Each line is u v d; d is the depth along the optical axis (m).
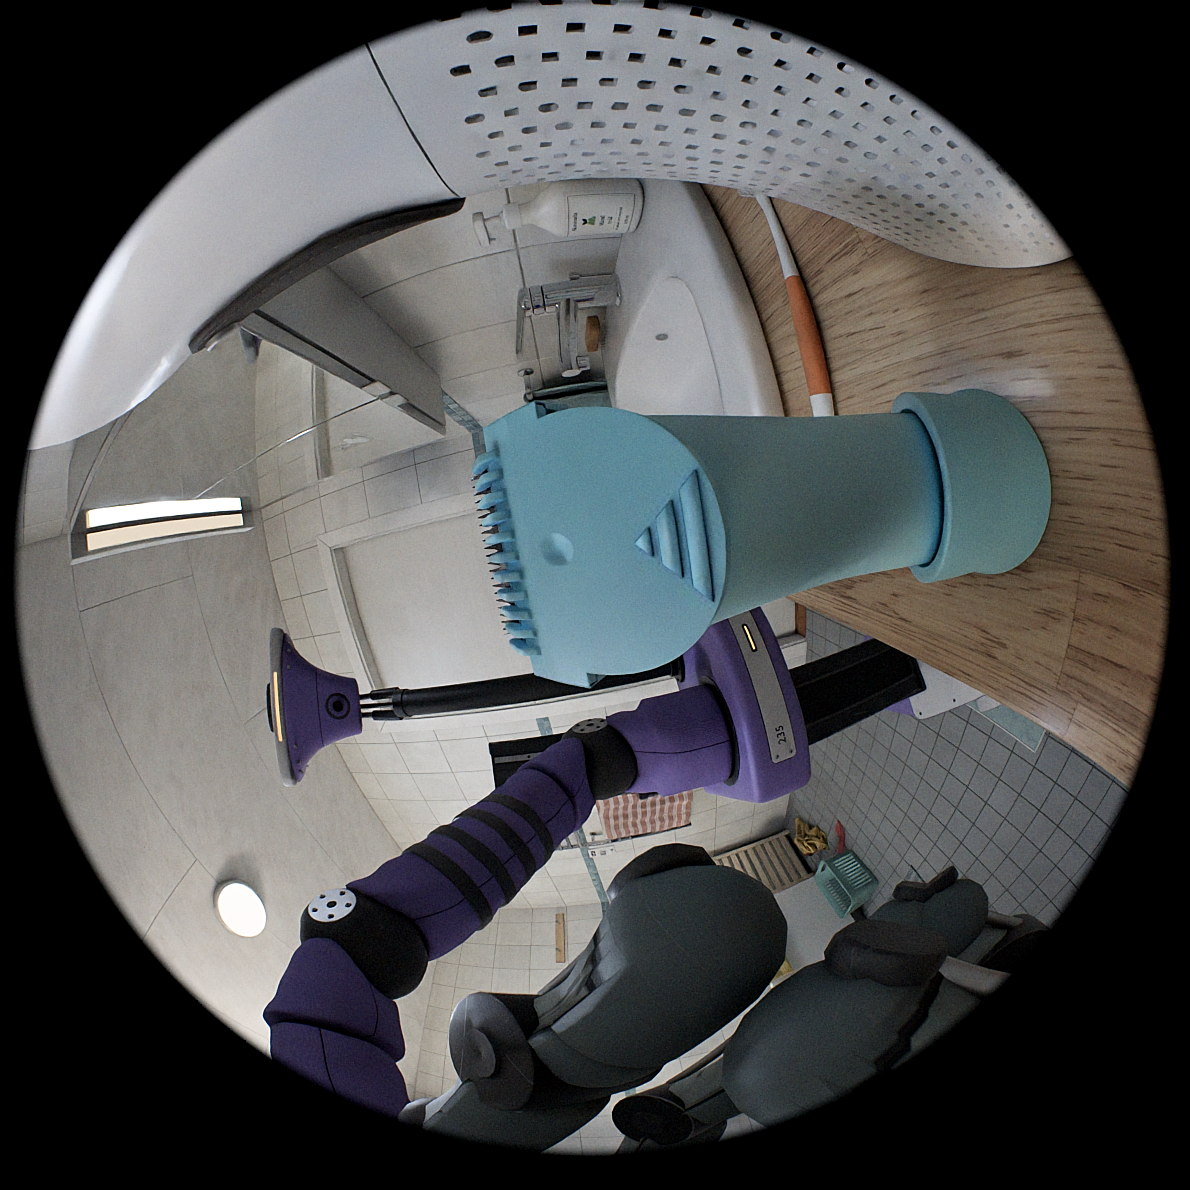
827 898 0.941
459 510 1.293
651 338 0.422
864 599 0.154
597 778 0.390
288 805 0.956
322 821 1.117
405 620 1.448
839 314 0.112
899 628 0.129
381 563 1.394
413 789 1.527
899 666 0.609
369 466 1.235
